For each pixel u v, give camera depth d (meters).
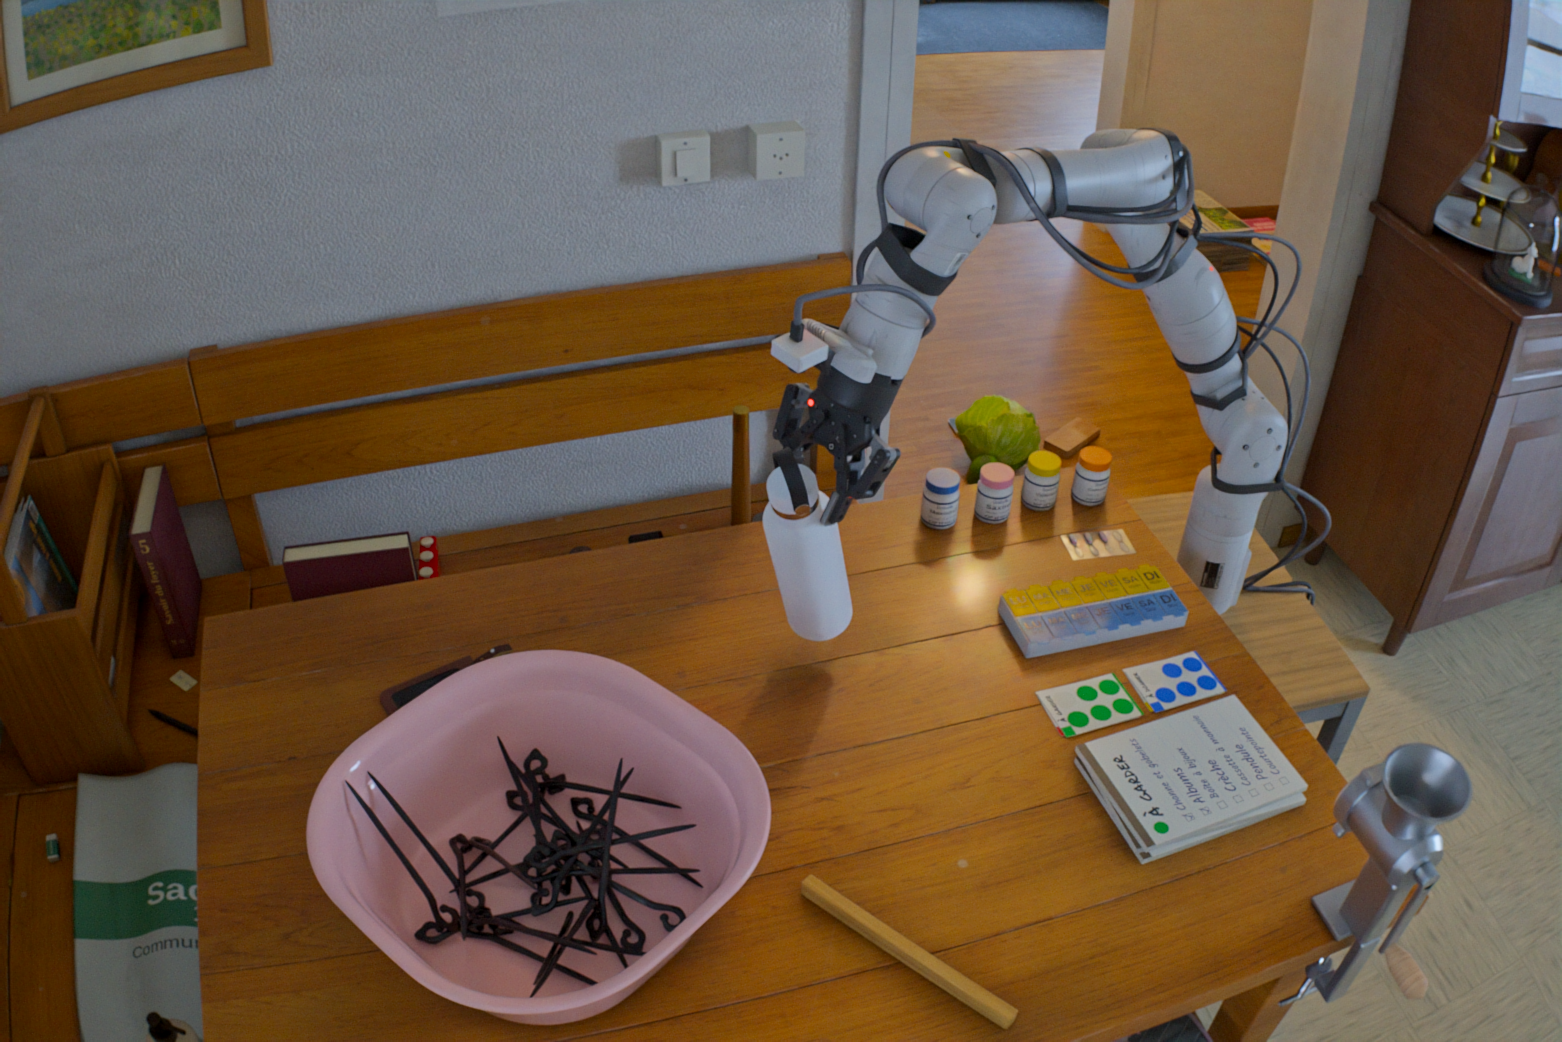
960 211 1.092
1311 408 2.550
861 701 1.391
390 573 1.682
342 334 1.810
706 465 2.209
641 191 1.867
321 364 1.824
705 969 1.119
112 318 1.719
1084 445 3.109
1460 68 1.919
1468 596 2.385
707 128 1.835
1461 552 2.278
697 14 1.721
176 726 1.712
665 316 1.949
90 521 1.821
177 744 1.690
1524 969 1.846
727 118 1.834
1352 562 2.545
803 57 1.806
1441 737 2.321
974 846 1.233
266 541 2.017
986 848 1.231
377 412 1.905
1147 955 1.123
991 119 4.961
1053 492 1.648
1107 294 3.763
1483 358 2.048
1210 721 1.331
